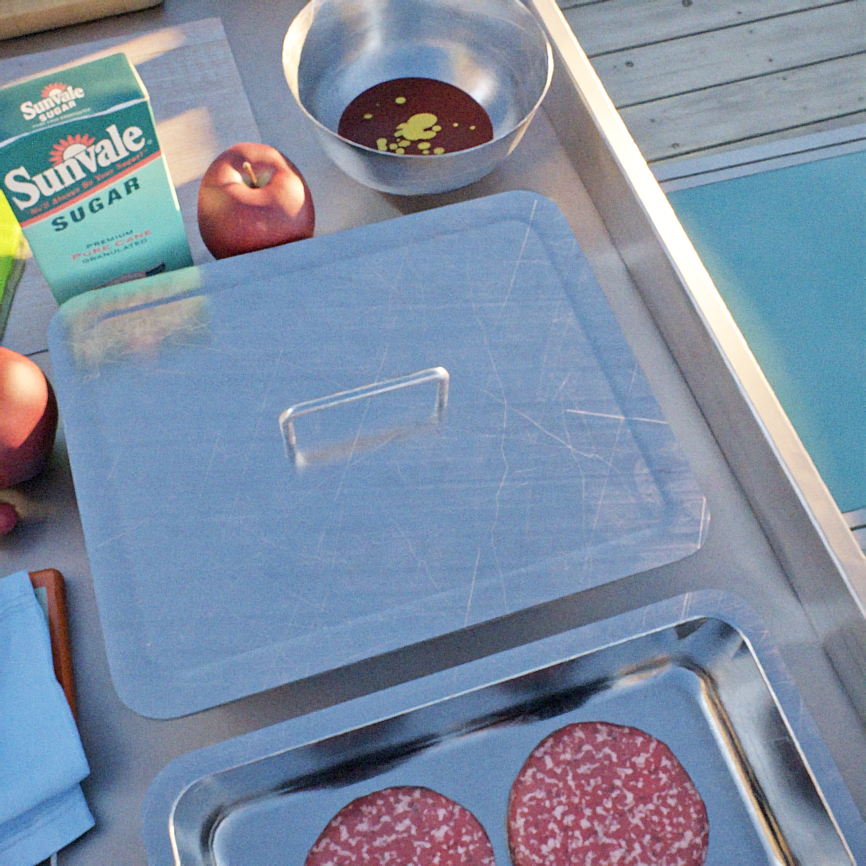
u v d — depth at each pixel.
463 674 0.520
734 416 0.627
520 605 0.536
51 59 0.803
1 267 0.697
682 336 0.667
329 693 0.579
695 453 0.657
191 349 0.605
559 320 0.622
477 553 0.550
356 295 0.627
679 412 0.670
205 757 0.498
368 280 0.632
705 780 0.561
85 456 0.569
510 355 0.609
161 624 0.527
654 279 0.685
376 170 0.678
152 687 0.511
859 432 1.311
